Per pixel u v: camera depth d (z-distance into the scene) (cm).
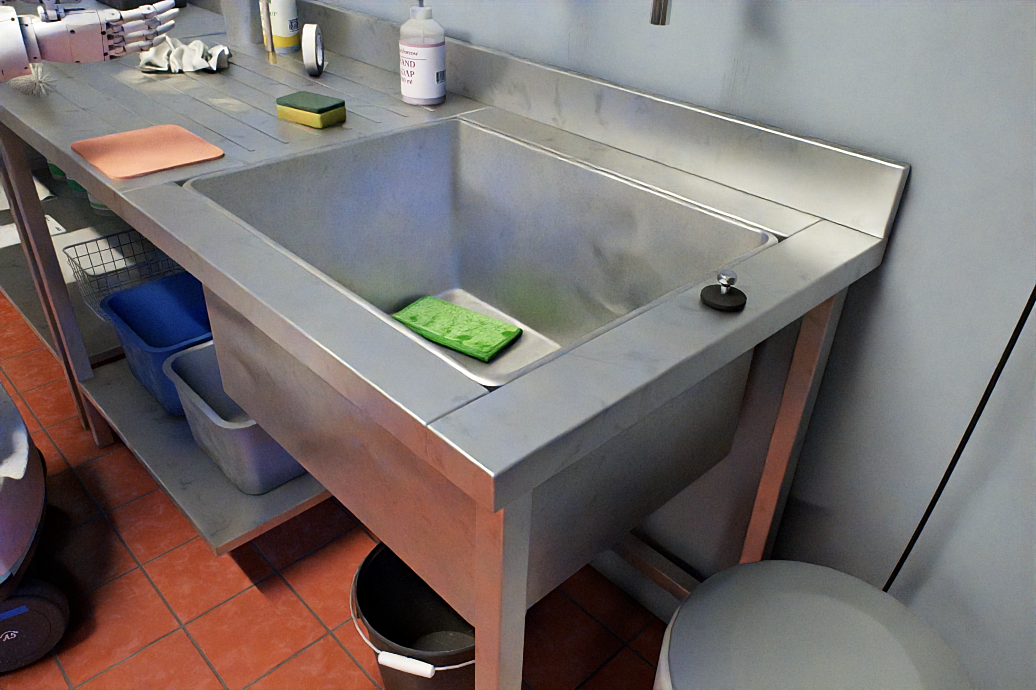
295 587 160.2
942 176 89.5
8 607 134.4
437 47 131.2
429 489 81.1
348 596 158.7
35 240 164.0
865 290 101.0
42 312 208.3
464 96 141.2
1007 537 98.8
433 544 85.0
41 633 140.2
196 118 125.7
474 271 141.7
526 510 66.5
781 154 100.7
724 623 89.9
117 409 174.8
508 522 65.3
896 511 109.1
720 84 105.7
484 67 134.7
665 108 111.0
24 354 226.8
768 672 84.3
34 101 130.5
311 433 99.4
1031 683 103.4
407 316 133.6
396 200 128.9
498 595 69.7
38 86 126.3
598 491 87.6
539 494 78.9
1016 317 89.0
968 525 102.1
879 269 98.7
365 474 91.6
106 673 142.4
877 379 104.2
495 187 129.3
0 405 154.7
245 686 141.2
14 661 140.1
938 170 89.5
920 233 93.5
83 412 196.7
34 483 143.1
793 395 106.9
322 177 117.4
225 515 148.9
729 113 106.2
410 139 125.8
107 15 99.9
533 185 122.6
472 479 59.7
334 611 155.5
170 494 153.4
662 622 156.0
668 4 86.6
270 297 78.2
